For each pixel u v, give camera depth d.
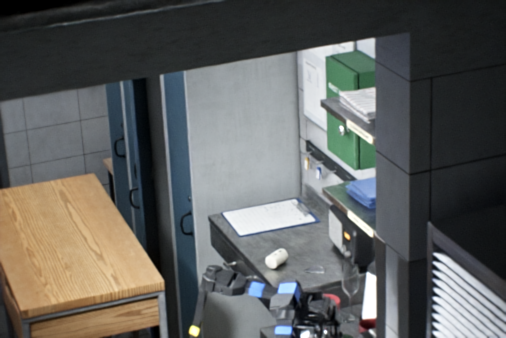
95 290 4.407
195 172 4.917
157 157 5.484
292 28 2.416
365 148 4.265
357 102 3.917
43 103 6.925
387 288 2.839
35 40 2.238
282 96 4.941
